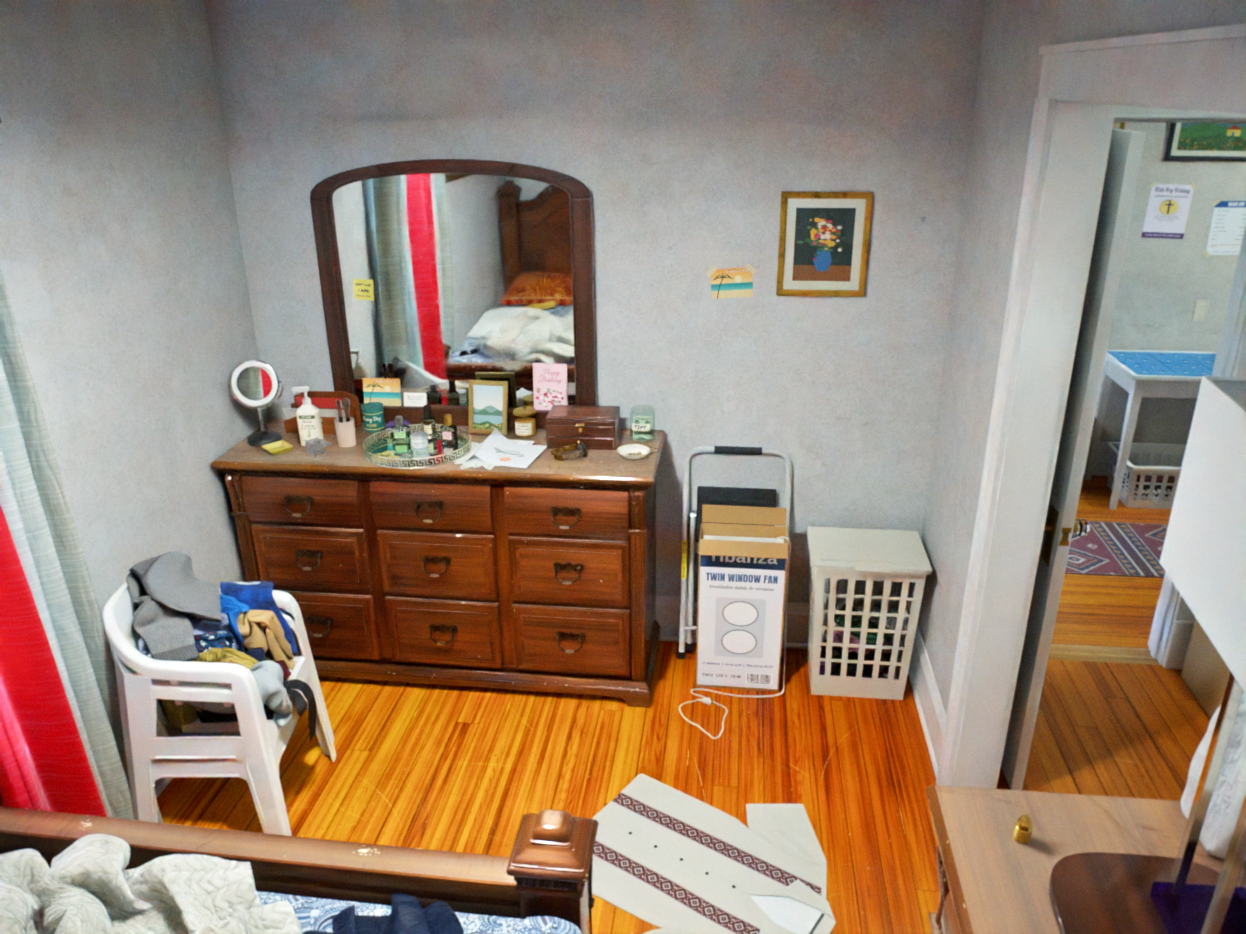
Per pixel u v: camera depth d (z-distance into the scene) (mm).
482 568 3393
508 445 3400
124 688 2583
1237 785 1107
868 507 3607
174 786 3131
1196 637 3516
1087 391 2529
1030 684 2895
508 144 3268
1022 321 2423
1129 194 2330
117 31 2768
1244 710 1120
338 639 3596
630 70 3126
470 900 1987
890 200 3176
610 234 3341
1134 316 5136
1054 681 3613
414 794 3089
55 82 2524
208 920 1829
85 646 2610
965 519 2964
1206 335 5123
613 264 3380
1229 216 4880
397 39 3182
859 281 3277
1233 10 1408
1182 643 3622
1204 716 3393
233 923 1776
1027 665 2927
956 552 3065
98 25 2683
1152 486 4992
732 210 3255
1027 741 2969
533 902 1909
